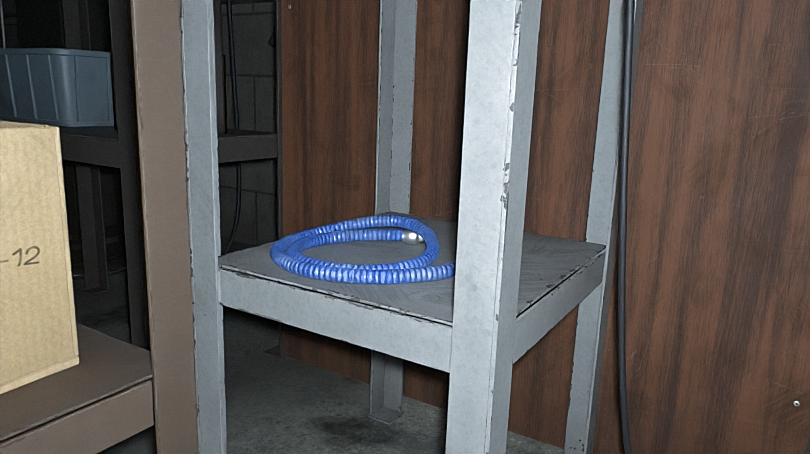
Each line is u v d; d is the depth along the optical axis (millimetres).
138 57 462
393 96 977
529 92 480
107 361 547
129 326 1422
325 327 601
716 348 843
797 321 787
